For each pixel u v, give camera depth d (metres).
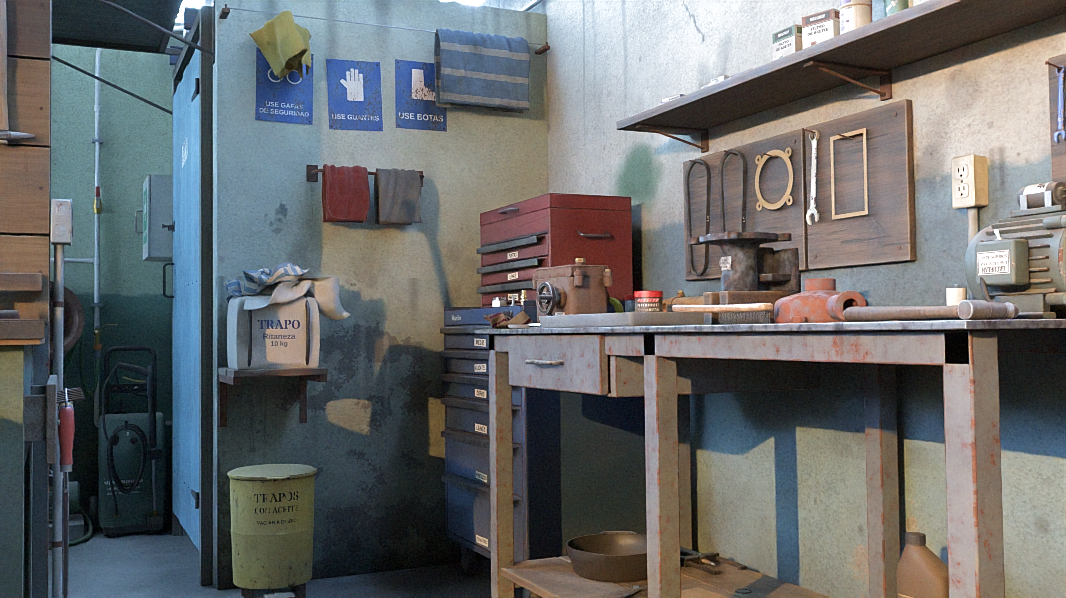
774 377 2.356
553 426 3.063
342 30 3.679
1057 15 1.946
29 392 2.121
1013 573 2.039
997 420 1.333
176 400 4.259
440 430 3.773
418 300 3.758
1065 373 1.936
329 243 3.629
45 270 2.342
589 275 2.687
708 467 3.001
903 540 2.305
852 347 1.517
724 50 2.939
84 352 4.659
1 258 2.306
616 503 3.142
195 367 3.660
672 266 3.184
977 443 1.317
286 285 3.265
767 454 2.751
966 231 2.149
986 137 2.104
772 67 2.343
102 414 4.316
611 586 2.528
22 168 2.331
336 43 3.668
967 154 2.148
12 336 1.702
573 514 3.079
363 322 3.669
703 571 2.674
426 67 3.804
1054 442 1.956
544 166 3.993
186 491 3.905
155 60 4.837
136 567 3.788
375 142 3.714
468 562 3.562
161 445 4.460
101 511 4.350
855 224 2.419
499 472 2.759
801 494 2.624
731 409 2.900
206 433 3.520
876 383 2.260
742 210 2.775
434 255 3.790
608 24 3.565
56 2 3.894
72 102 4.680
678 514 2.025
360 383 3.655
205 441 3.518
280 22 3.489
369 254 3.688
